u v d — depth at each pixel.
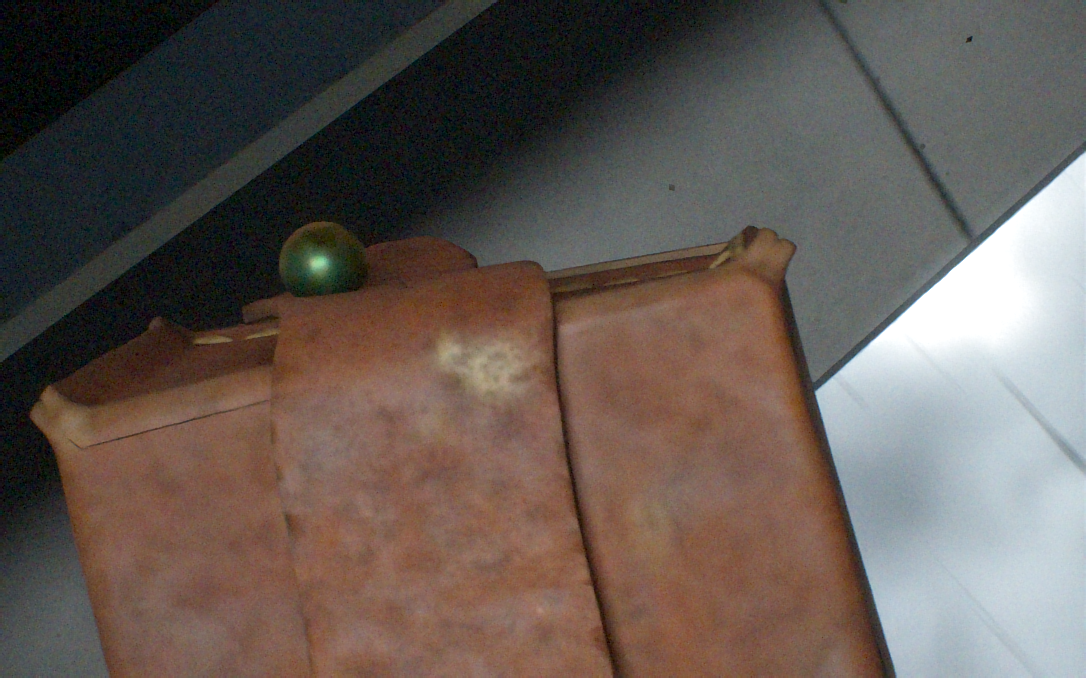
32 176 0.949
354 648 0.282
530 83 1.294
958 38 1.280
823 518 0.280
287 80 0.943
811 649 0.281
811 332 1.284
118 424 0.287
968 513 0.608
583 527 0.283
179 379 0.299
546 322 0.279
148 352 0.311
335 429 0.281
